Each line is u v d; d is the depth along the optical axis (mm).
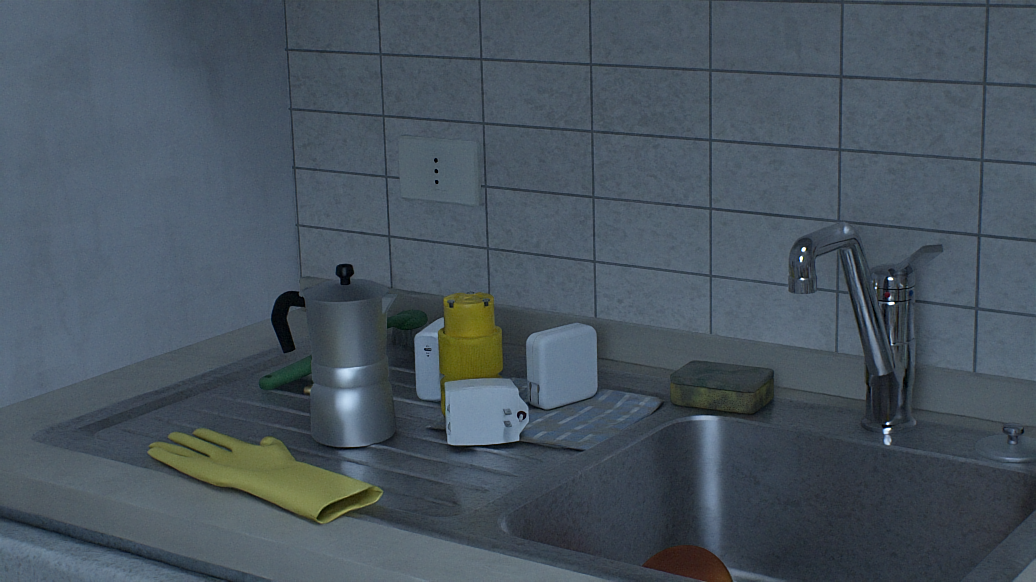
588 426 1761
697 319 1925
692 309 1926
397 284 2163
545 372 1799
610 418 1784
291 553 1476
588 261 1991
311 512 1517
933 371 1760
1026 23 1646
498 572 1405
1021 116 1668
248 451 1686
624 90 1914
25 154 1868
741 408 1772
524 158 2011
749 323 1889
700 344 1911
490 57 2007
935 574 1661
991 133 1689
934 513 1652
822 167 1799
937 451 1649
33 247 1891
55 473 1667
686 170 1892
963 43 1685
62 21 1888
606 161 1948
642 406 1819
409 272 2147
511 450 1706
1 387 1877
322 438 1731
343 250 2202
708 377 1793
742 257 1876
